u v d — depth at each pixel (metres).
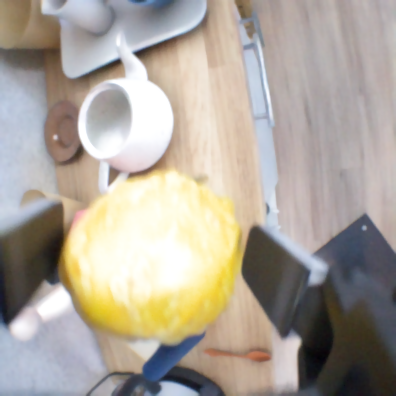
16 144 0.370
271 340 0.337
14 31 0.342
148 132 0.278
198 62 0.311
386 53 0.902
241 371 0.363
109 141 0.359
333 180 1.076
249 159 0.309
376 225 1.033
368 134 0.989
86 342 0.463
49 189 0.433
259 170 0.317
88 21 0.306
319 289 0.052
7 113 0.354
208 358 0.381
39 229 0.057
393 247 1.016
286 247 0.066
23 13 0.340
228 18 0.287
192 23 0.295
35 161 0.407
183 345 0.227
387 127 0.954
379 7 0.877
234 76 0.298
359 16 0.911
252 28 0.913
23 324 0.211
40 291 0.387
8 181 0.354
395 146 0.954
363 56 0.938
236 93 0.301
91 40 0.358
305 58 1.027
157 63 0.330
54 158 0.403
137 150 0.284
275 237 0.074
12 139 0.363
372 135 0.984
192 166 0.337
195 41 0.307
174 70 0.324
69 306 0.267
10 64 0.358
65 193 0.431
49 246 0.065
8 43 0.330
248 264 0.087
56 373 0.382
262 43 0.587
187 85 0.321
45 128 0.404
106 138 0.357
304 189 1.128
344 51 0.962
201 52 0.307
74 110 0.374
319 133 1.065
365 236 1.046
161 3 0.275
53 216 0.067
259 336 0.342
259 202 0.314
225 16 0.288
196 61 0.311
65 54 0.366
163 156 0.349
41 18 0.306
